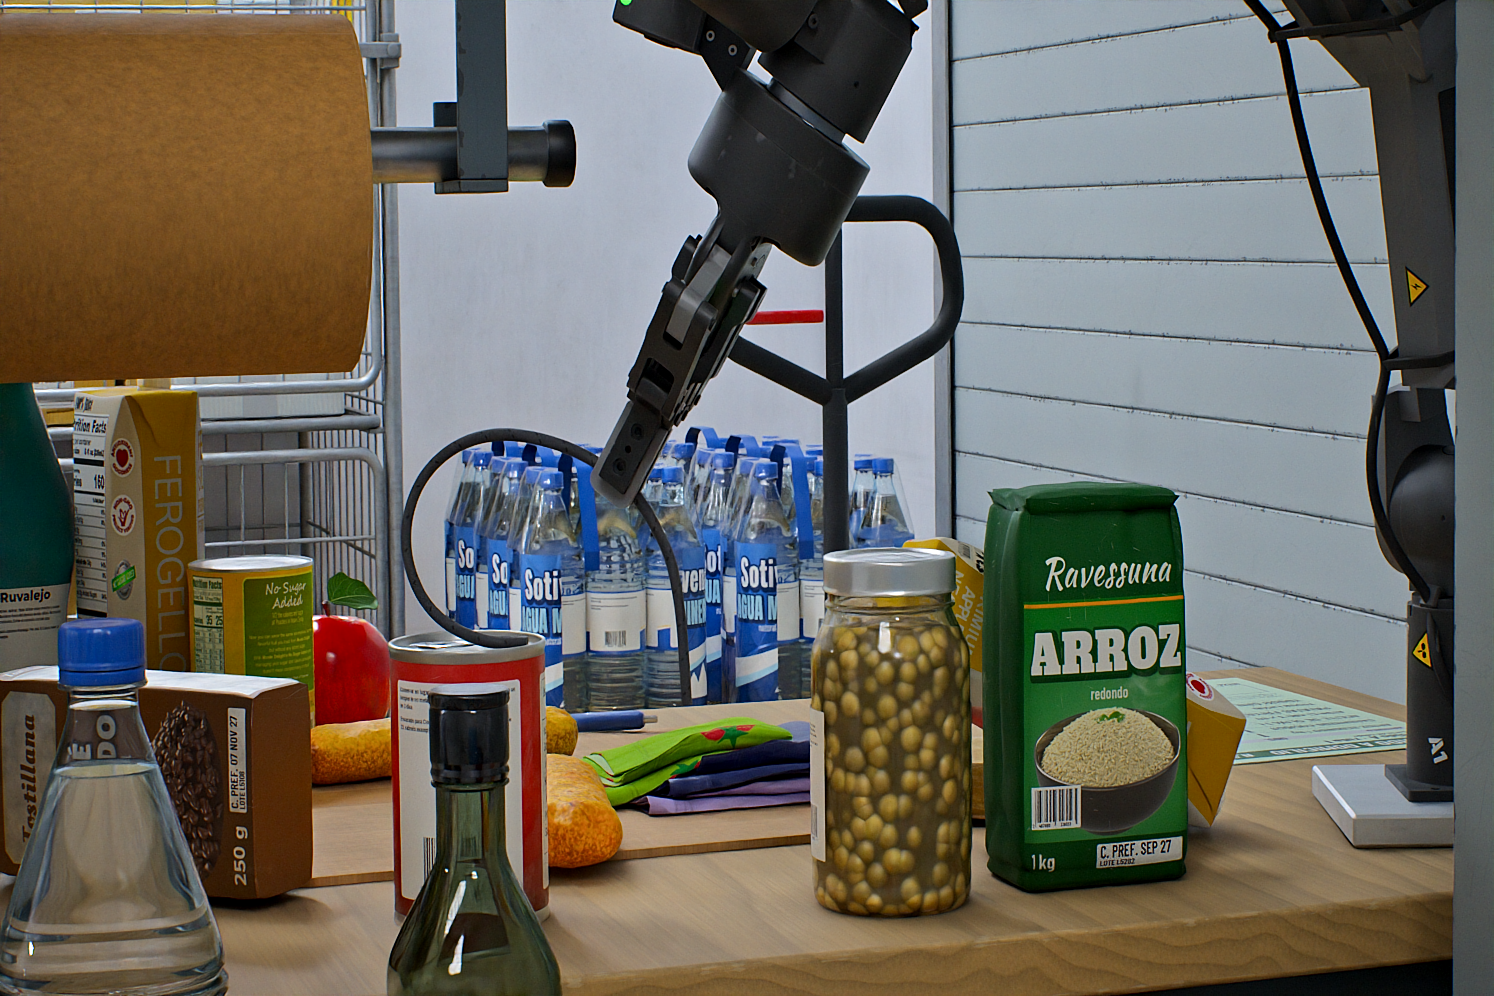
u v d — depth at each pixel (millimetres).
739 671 4305
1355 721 1958
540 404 5243
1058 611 1471
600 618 4200
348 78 1375
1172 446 3834
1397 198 1594
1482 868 1380
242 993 1309
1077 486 1491
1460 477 1389
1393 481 1640
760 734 1717
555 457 4501
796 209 1371
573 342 5255
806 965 1363
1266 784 1752
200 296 1356
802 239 1378
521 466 4390
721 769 1684
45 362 1361
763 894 1487
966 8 4455
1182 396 3802
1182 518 3813
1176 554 1495
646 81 5271
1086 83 4053
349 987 1317
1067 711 1474
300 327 1381
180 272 1348
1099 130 4018
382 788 1759
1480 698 1378
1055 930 1403
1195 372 3765
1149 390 3894
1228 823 1642
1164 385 3851
